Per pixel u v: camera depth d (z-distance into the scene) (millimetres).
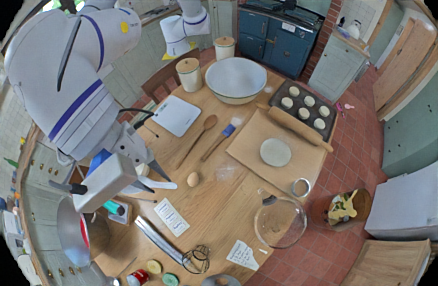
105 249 357
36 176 603
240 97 536
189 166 560
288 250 950
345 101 1621
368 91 1743
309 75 1645
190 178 498
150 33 1232
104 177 94
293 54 1394
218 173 544
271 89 717
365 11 623
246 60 643
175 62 705
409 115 764
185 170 554
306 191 468
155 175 547
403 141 821
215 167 555
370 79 1919
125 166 106
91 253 243
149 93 684
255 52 1738
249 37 1587
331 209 968
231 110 665
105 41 112
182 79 644
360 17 742
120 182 101
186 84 670
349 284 513
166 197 508
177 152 587
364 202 861
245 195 504
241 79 712
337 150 1320
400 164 818
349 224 801
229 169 549
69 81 72
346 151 1305
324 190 1155
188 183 498
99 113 109
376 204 881
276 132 588
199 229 455
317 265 826
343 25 1014
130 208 460
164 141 612
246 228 452
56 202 842
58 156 197
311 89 1708
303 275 802
